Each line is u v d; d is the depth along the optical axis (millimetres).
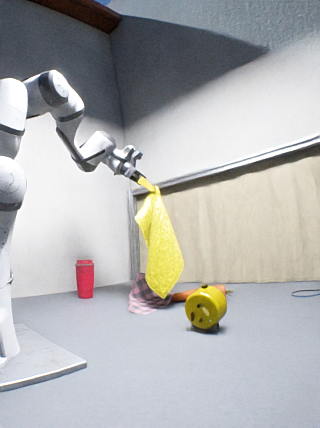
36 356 410
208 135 1244
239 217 1020
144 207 866
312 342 279
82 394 294
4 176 406
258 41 958
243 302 643
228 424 174
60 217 1387
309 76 748
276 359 274
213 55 1211
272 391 203
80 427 217
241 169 1025
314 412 140
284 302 534
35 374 338
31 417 238
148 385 301
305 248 722
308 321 364
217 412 201
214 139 1210
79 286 1036
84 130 1637
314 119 744
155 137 1589
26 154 1359
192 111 1344
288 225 803
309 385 183
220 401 220
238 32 1056
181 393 262
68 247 1371
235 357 326
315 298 480
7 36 1470
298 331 338
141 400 263
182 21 1402
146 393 279
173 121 1466
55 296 1086
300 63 779
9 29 1493
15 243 1212
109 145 937
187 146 1365
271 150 861
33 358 401
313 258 688
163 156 1518
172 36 1483
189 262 1218
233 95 1110
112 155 970
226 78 1144
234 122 1106
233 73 1104
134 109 1784
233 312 572
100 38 2034
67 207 1427
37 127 1438
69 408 259
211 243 1130
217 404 216
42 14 1706
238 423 171
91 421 228
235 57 1087
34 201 1322
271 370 250
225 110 1153
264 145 960
